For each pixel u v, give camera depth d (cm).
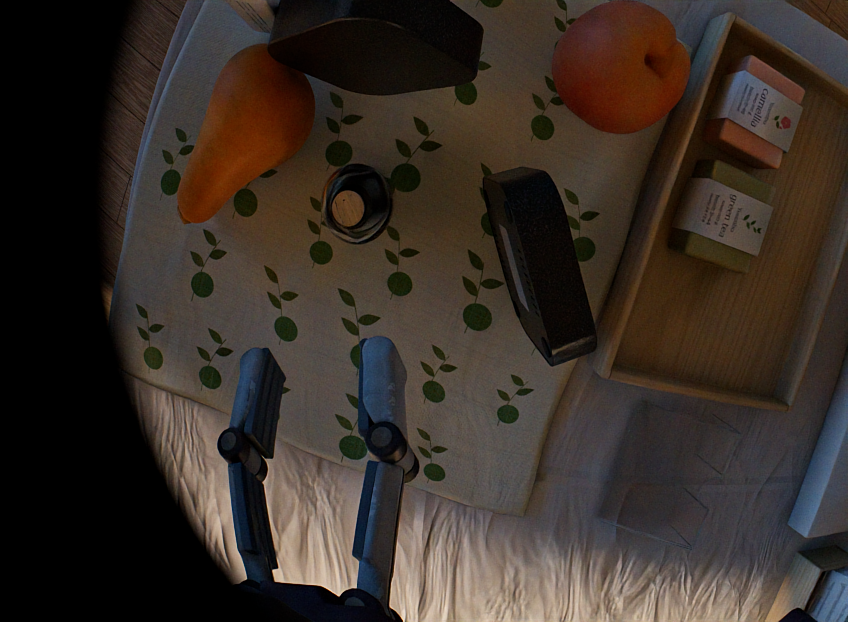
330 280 27.4
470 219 32.0
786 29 43.7
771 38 39.4
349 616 6.9
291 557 24.1
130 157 57.8
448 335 31.4
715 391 38.8
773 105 39.0
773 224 43.0
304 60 21.3
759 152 38.6
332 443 26.9
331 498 26.6
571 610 35.8
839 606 44.2
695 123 36.8
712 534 42.5
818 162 45.0
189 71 21.2
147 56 58.3
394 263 29.6
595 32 28.4
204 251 22.5
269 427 11.9
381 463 11.3
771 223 42.9
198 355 21.9
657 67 30.7
